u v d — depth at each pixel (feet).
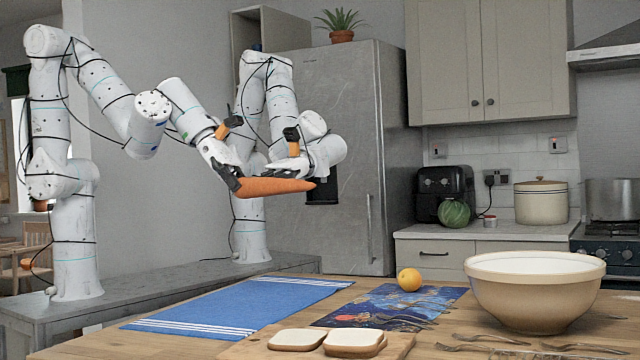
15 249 14.019
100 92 5.748
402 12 11.789
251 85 7.290
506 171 10.990
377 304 5.195
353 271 9.999
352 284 6.078
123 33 9.161
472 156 11.290
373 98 9.666
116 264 8.918
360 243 9.912
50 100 5.778
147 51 9.596
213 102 11.035
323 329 4.332
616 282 8.445
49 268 15.005
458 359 3.744
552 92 9.587
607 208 9.369
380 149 9.758
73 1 8.558
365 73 9.707
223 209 11.210
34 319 5.330
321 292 5.725
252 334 4.296
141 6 9.507
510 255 4.793
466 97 10.243
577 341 3.973
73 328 5.559
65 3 8.635
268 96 6.986
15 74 17.084
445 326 4.462
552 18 9.527
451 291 5.538
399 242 9.977
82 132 8.618
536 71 9.702
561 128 10.546
